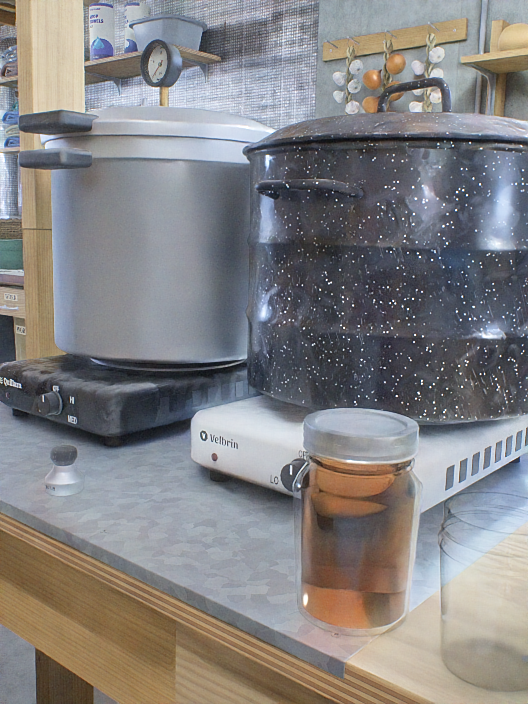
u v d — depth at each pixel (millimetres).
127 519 627
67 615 669
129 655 614
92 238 863
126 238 847
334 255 633
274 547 579
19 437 859
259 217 707
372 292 623
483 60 2221
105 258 859
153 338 863
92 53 3575
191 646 536
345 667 428
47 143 906
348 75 2755
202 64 3436
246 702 505
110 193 844
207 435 696
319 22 2899
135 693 615
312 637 452
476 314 620
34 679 1804
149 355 866
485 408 638
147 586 540
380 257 616
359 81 2720
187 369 922
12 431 883
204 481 726
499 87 2413
